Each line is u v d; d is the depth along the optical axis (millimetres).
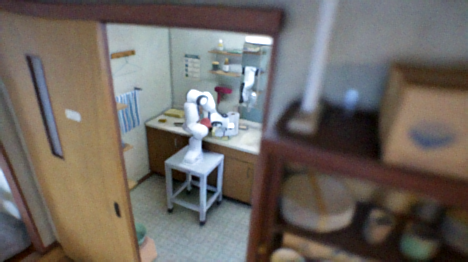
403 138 514
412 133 504
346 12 723
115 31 2406
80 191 1662
